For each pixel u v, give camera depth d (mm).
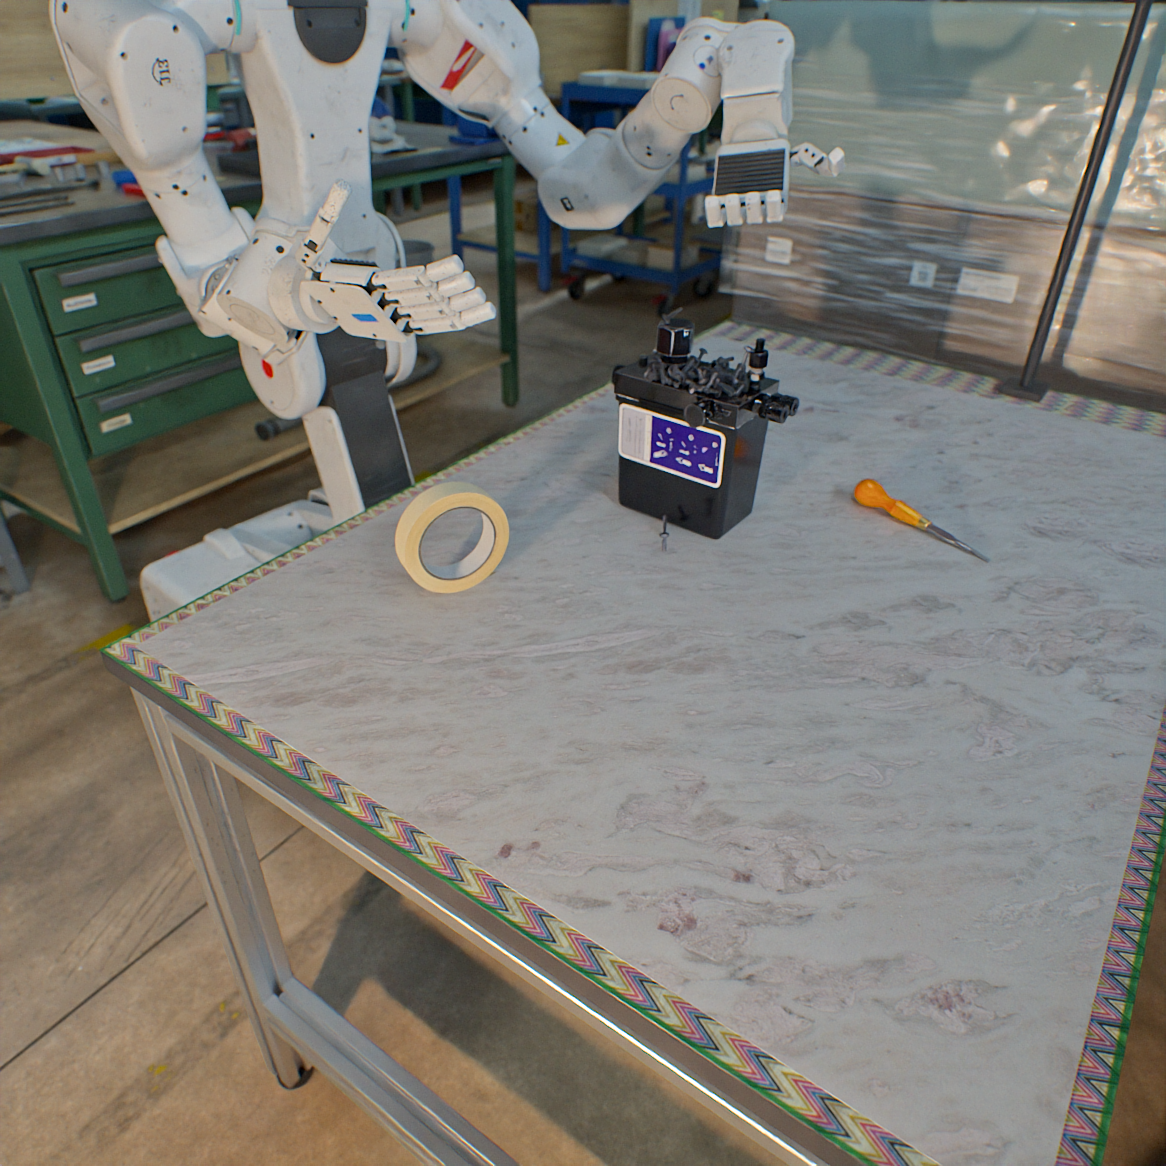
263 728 713
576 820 638
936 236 1461
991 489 1074
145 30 901
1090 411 1283
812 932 564
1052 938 563
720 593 881
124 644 803
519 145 1264
